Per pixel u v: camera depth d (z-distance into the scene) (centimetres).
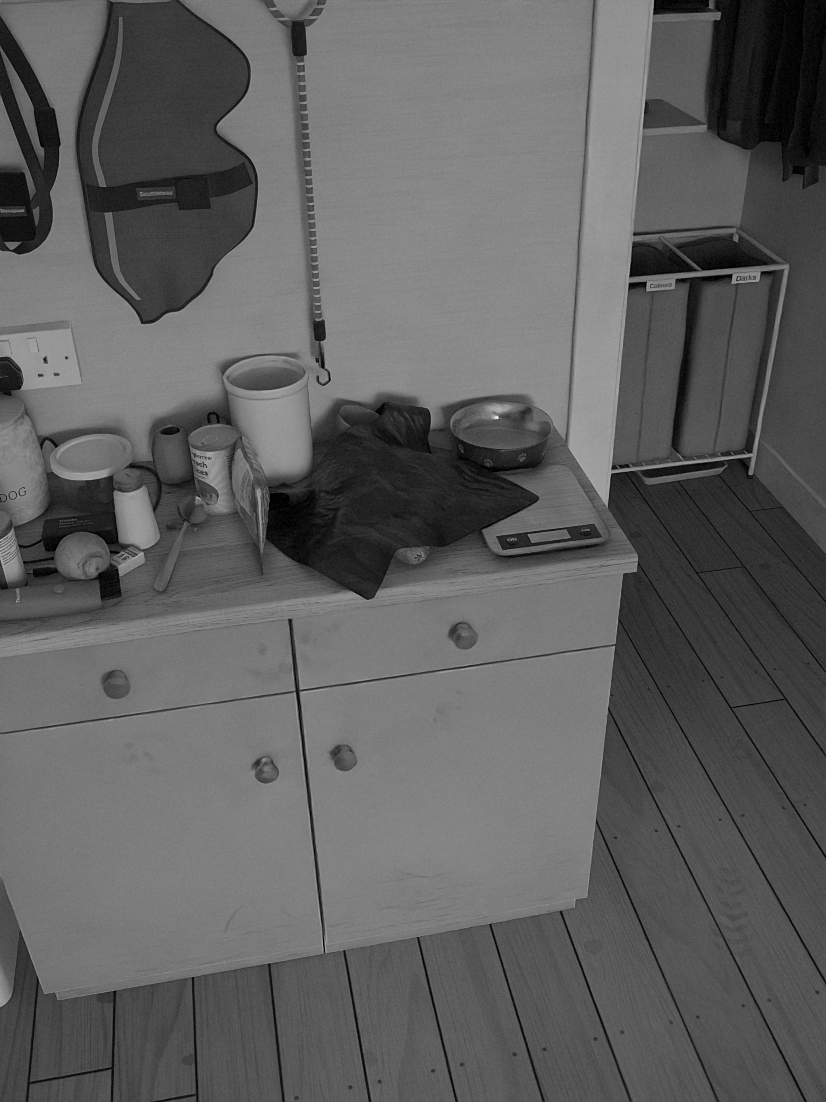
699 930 196.9
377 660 151.4
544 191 159.6
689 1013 183.3
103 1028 182.8
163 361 162.6
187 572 145.8
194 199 142.7
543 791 173.3
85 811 156.3
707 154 307.3
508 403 174.4
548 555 147.6
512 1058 177.3
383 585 142.6
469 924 197.6
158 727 150.3
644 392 305.9
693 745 235.8
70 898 165.7
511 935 196.9
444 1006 185.3
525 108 152.4
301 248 157.2
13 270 150.8
